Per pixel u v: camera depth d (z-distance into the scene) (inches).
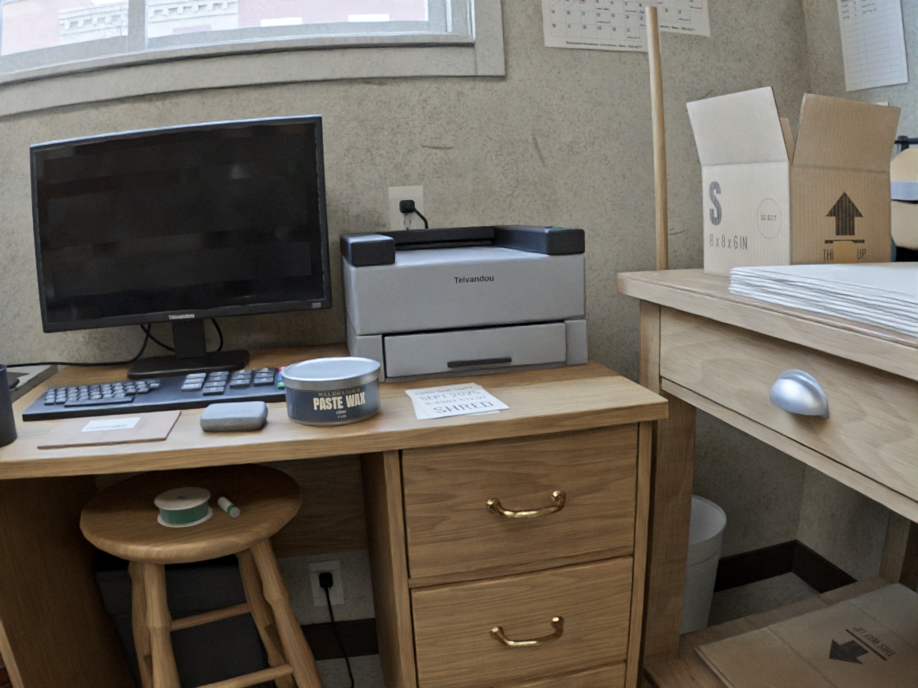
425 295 43.57
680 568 45.52
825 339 25.38
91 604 49.02
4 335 52.86
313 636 62.32
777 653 43.52
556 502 37.18
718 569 69.89
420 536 36.79
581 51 58.25
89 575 49.82
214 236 48.85
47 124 50.70
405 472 36.01
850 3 54.48
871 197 35.55
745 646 45.03
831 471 27.22
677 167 61.76
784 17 61.35
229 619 50.78
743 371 33.39
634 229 61.96
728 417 35.37
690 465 44.19
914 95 49.47
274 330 57.45
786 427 30.09
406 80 55.96
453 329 55.71
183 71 51.83
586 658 40.34
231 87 53.35
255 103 53.97
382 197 57.29
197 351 51.73
